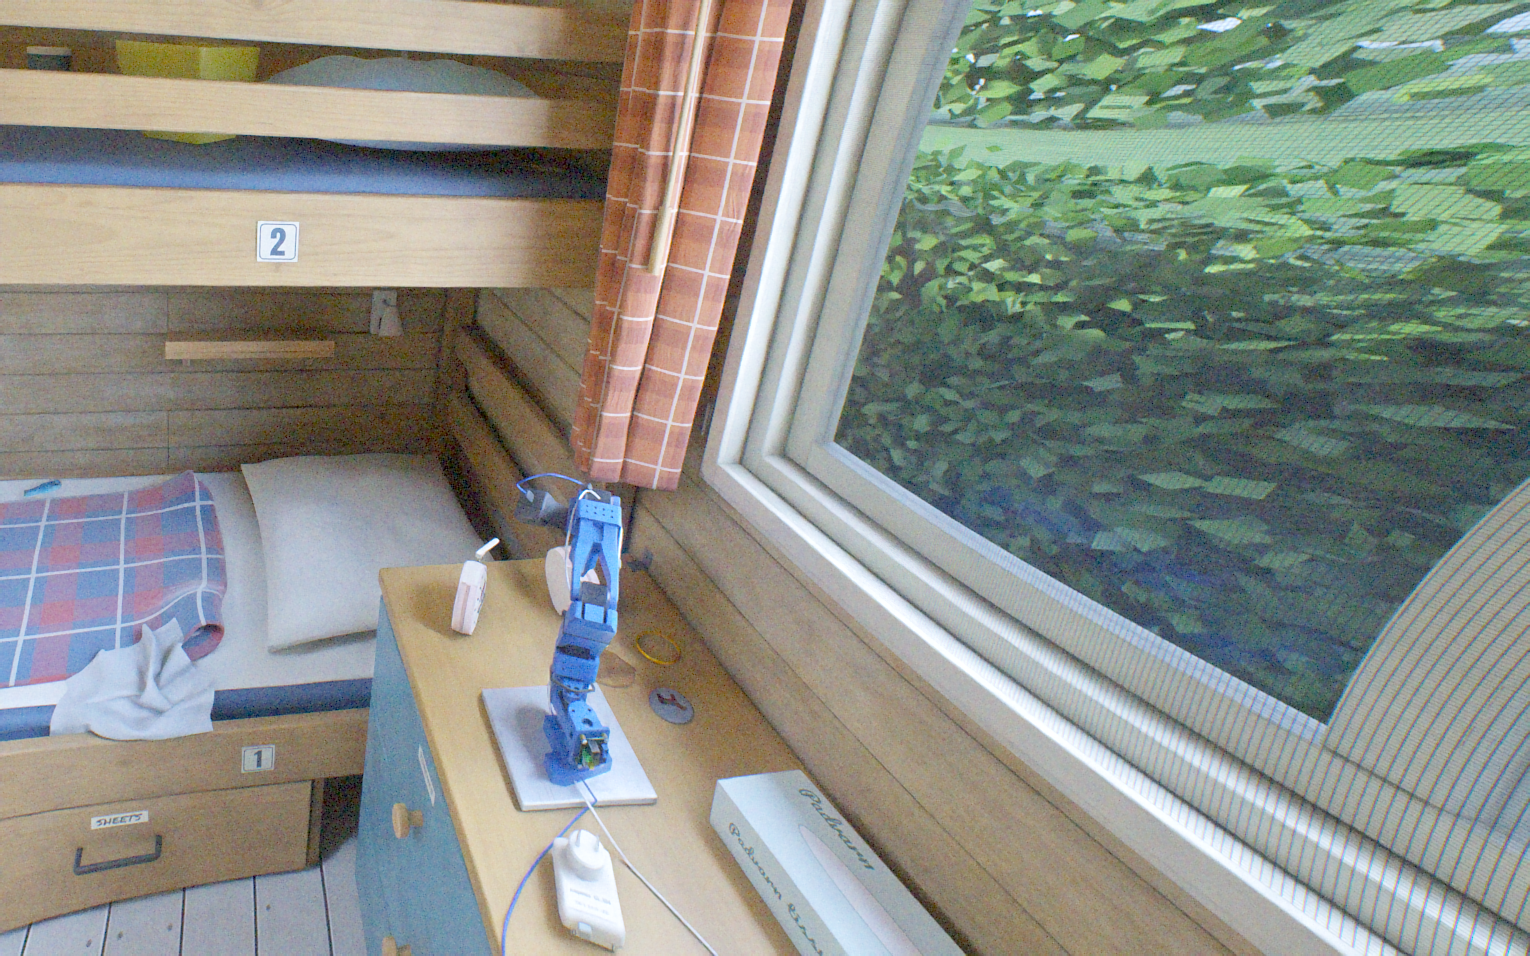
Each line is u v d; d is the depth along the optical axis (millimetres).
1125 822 705
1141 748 730
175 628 1561
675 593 1271
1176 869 693
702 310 1054
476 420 2044
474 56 2007
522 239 1199
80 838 1424
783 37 937
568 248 1218
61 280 1097
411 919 1092
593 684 988
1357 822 697
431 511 1815
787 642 1028
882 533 849
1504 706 594
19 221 1062
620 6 1453
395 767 1183
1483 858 672
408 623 1187
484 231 1184
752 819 863
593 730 910
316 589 1581
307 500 1811
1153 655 741
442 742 989
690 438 1238
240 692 1467
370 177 1201
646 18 1017
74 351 2094
